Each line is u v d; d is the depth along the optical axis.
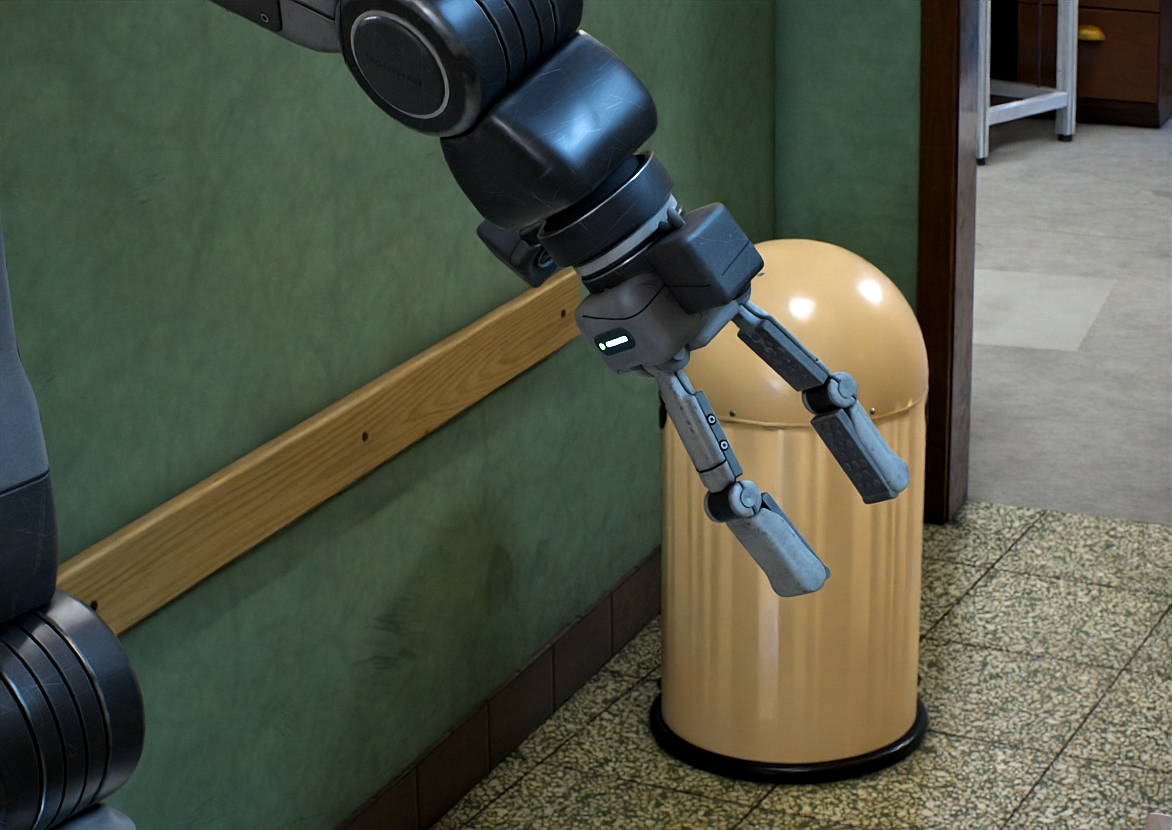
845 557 3.139
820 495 3.107
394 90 0.789
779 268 3.126
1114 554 3.953
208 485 2.521
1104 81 7.118
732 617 3.178
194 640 2.557
